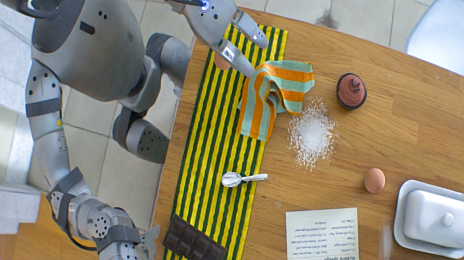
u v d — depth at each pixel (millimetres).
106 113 1719
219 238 721
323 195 718
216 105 746
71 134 1723
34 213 1667
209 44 603
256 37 651
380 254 700
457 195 686
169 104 1701
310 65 739
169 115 1696
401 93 727
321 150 726
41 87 551
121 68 737
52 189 565
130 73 791
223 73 751
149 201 1665
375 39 1672
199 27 582
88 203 547
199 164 737
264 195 725
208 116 745
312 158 726
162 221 732
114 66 703
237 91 746
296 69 730
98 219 517
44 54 552
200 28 583
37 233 1689
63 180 564
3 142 1499
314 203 718
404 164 713
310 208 717
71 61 580
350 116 729
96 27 598
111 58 673
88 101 1732
